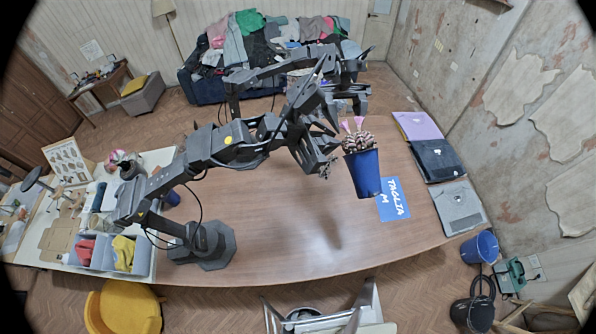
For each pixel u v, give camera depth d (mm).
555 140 747
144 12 1600
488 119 1362
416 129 995
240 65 1927
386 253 667
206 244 595
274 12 2131
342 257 665
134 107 2105
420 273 1236
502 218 1275
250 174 863
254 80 529
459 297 1082
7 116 1041
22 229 564
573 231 622
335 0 2070
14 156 1164
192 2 1734
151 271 589
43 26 1069
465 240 1349
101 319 757
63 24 1194
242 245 685
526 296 899
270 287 1216
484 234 1173
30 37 1061
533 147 935
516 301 912
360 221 743
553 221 776
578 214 601
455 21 1349
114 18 1481
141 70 2277
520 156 1067
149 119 2256
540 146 873
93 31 1471
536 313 774
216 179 846
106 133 2154
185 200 781
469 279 1151
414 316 1054
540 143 870
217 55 1873
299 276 627
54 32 1199
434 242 677
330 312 1118
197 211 755
